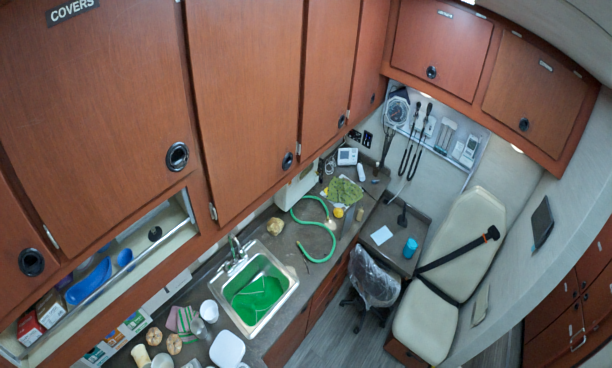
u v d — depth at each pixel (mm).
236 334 998
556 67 577
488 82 902
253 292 1303
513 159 1087
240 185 712
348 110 1159
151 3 312
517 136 867
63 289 466
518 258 959
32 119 207
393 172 1854
